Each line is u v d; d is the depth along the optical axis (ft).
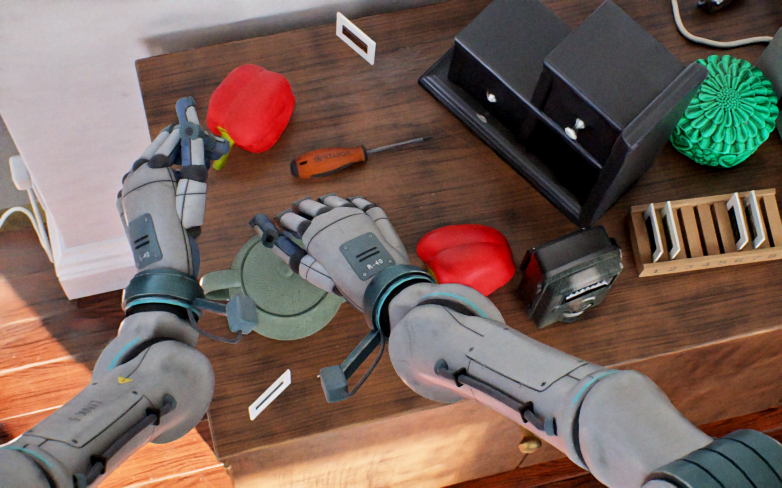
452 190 5.209
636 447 3.271
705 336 5.123
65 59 5.332
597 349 5.075
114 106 5.786
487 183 5.228
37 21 5.034
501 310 5.089
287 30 5.541
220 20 5.339
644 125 4.511
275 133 5.079
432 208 5.182
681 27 5.454
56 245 7.143
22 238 7.655
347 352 4.998
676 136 5.243
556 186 5.178
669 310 5.141
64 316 7.549
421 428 5.400
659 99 4.557
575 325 5.095
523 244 5.169
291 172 5.135
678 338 5.112
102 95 5.671
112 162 6.285
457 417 5.375
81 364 7.482
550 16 5.030
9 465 3.317
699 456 3.147
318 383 4.957
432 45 5.375
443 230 4.948
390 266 4.272
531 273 4.842
